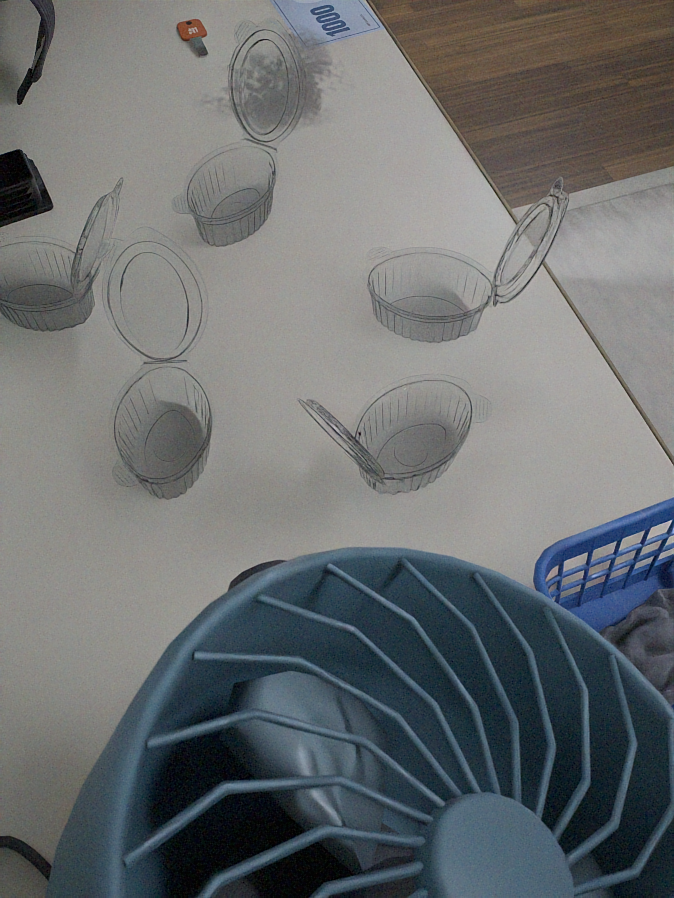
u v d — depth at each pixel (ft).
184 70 2.516
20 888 1.436
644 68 7.019
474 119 6.688
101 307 2.067
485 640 1.093
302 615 0.881
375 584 1.007
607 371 1.971
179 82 2.489
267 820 1.189
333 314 2.054
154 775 1.037
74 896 0.699
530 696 1.119
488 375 1.966
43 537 1.764
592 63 7.047
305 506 1.799
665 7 7.454
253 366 1.979
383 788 1.109
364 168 2.305
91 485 1.824
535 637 1.067
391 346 2.007
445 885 0.752
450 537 1.764
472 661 1.123
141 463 1.850
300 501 1.805
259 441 1.878
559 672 1.080
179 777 1.099
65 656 1.639
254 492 1.816
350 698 1.136
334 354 1.995
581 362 1.984
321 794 0.981
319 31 2.606
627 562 1.615
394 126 2.390
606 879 0.844
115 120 2.406
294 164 2.313
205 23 2.632
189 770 1.110
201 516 1.788
